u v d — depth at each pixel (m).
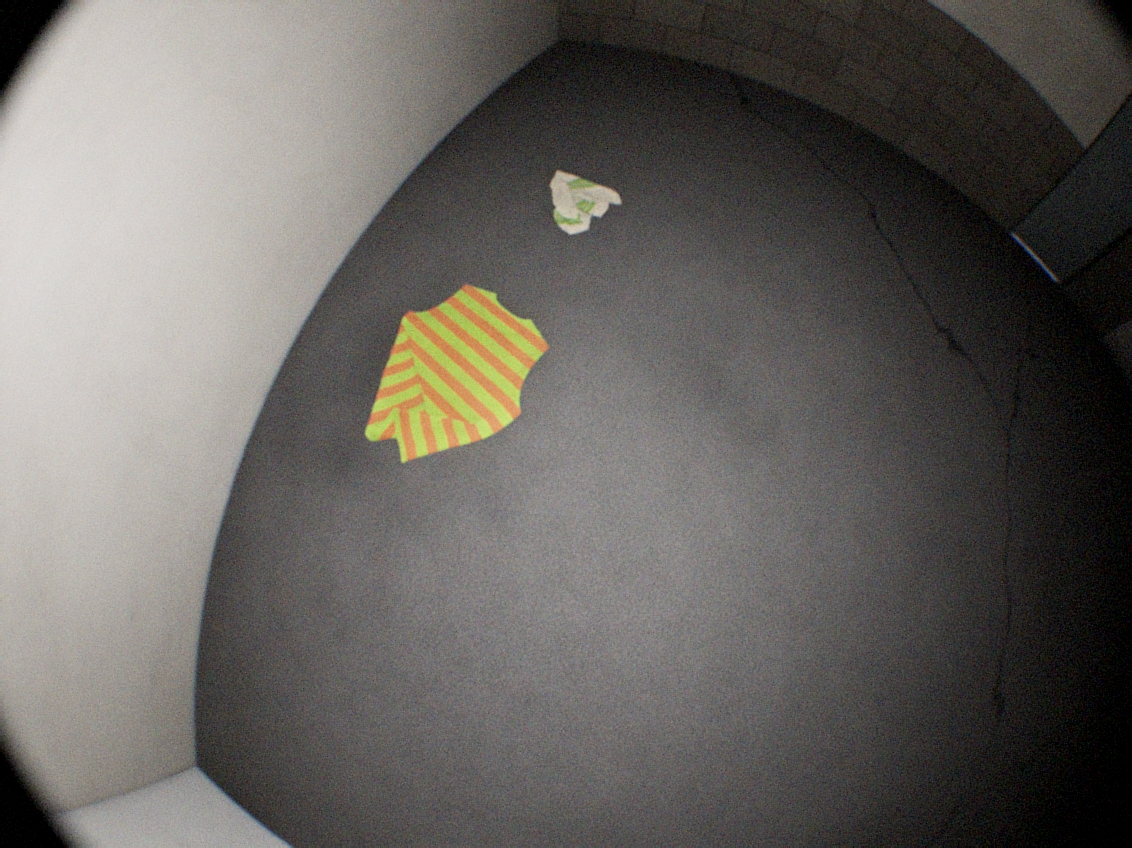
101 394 0.349
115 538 0.397
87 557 0.302
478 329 0.968
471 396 0.912
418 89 0.962
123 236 0.305
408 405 0.899
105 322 0.326
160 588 0.532
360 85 0.730
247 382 0.809
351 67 0.656
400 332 0.949
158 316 0.466
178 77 0.231
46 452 0.205
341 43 0.566
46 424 0.204
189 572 0.647
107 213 0.243
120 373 0.394
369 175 0.982
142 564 0.478
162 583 0.541
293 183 0.713
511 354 0.947
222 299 0.643
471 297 0.998
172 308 0.500
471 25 0.972
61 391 0.238
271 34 0.365
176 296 0.501
